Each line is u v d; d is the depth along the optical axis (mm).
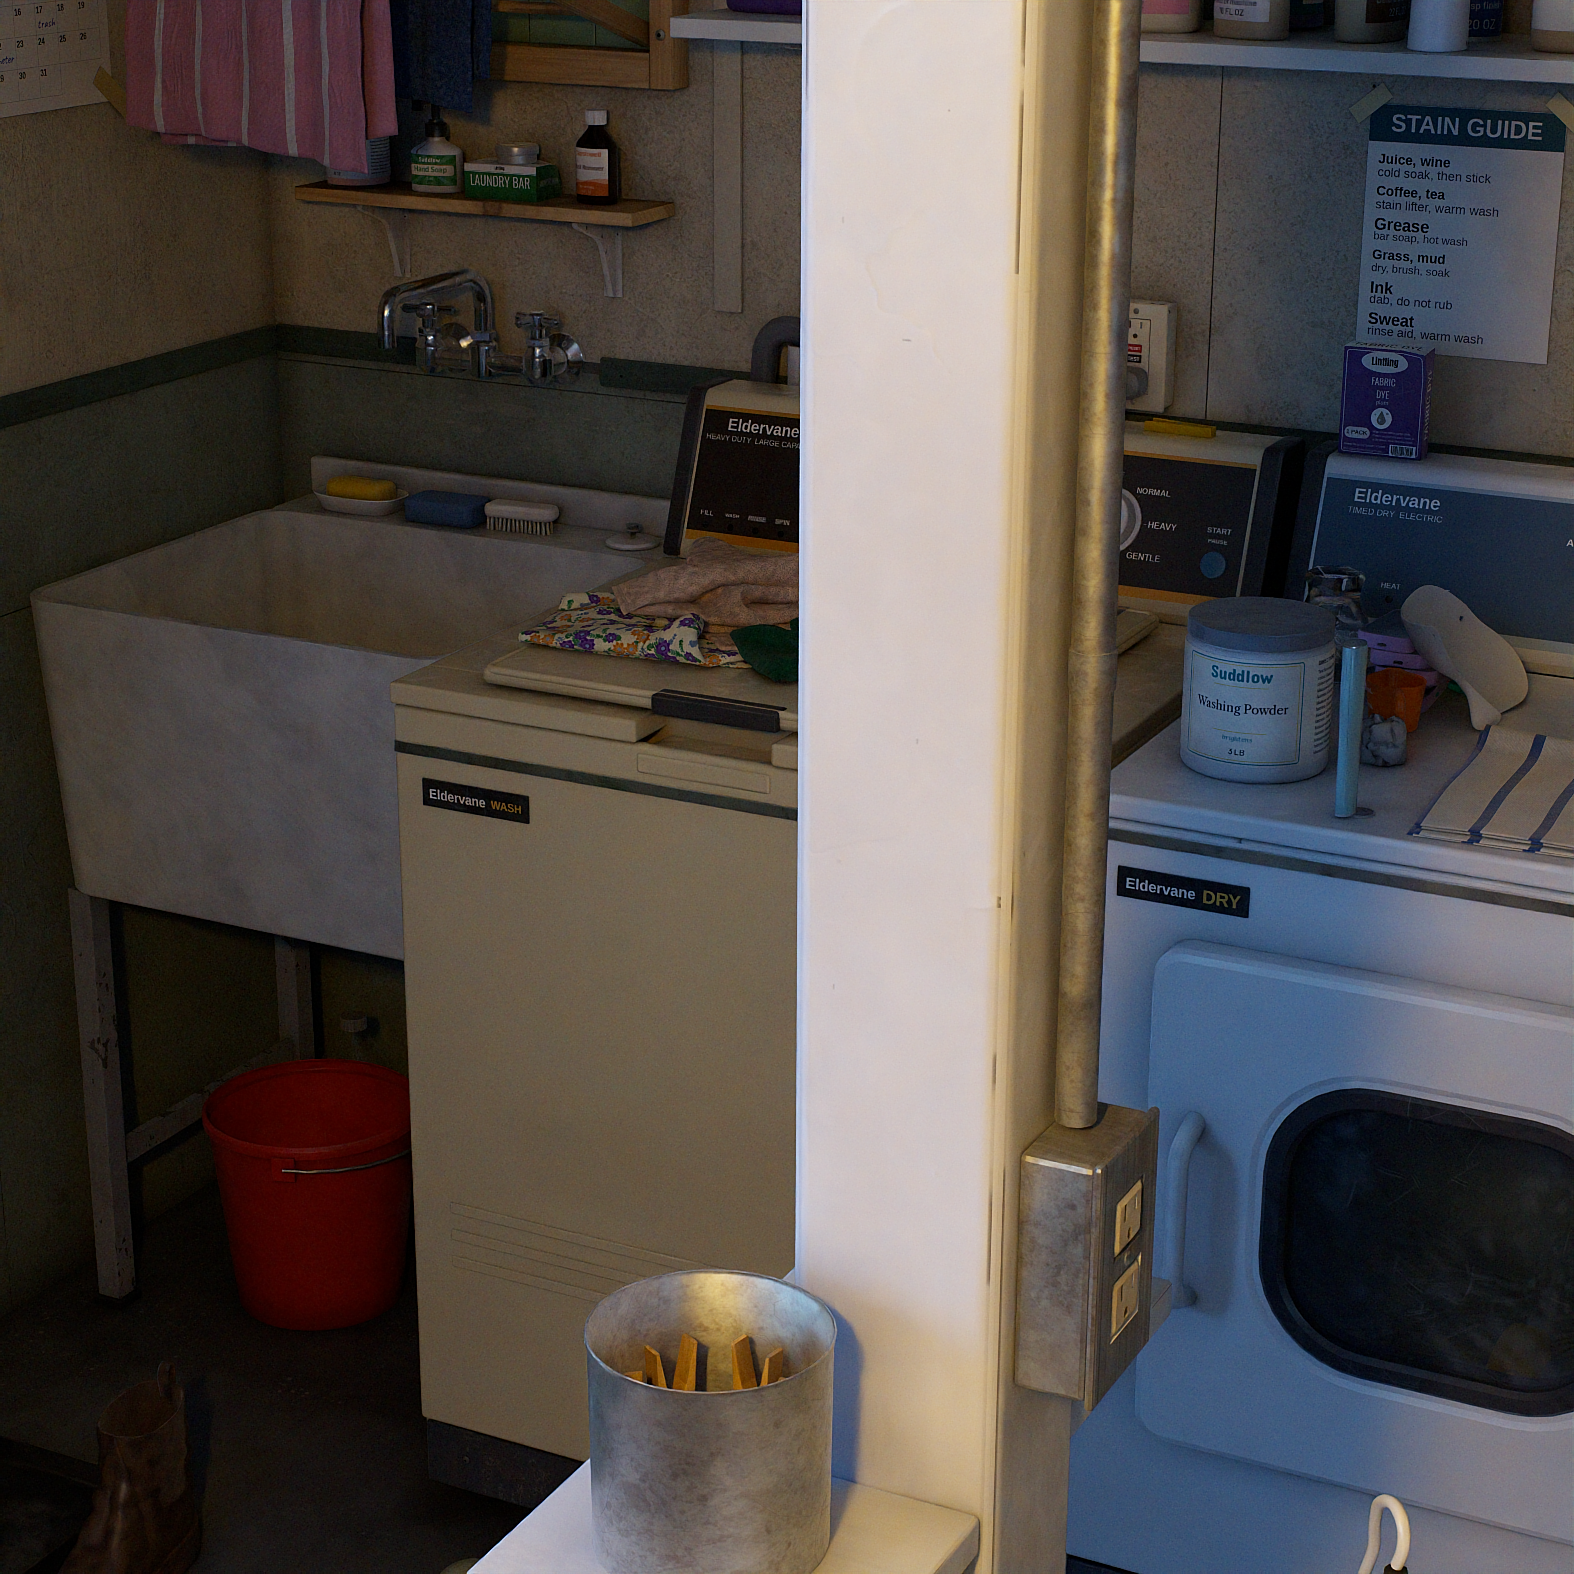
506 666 2929
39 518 3482
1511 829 2539
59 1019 3650
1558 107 3037
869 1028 1279
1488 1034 2515
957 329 1169
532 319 3573
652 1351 1300
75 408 3509
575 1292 3062
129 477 3614
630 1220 3006
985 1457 1317
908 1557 1293
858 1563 1288
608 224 3453
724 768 2803
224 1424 3409
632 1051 2945
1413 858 2531
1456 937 2540
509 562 3617
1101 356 1190
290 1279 3579
